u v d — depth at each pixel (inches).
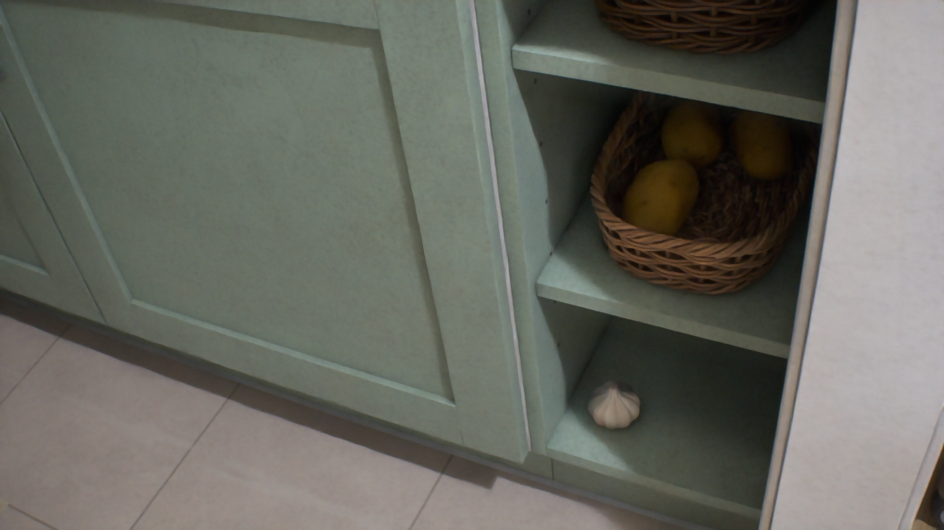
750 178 38.79
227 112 35.74
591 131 38.44
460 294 36.60
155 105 37.30
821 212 24.14
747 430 42.06
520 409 40.89
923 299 24.22
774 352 33.55
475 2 28.42
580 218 38.55
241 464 50.74
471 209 33.25
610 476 45.38
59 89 39.37
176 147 38.54
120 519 48.91
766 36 28.02
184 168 39.27
